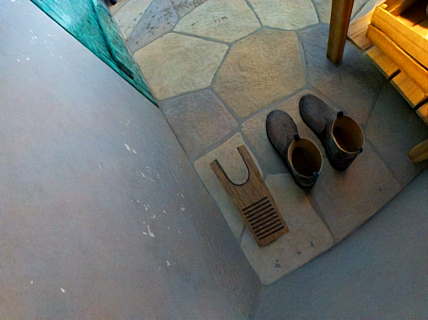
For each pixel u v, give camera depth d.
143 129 0.654
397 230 0.391
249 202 0.762
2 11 0.297
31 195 0.192
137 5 1.297
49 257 0.171
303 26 0.907
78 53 0.509
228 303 0.440
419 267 0.231
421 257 0.245
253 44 0.957
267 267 0.747
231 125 0.902
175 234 0.444
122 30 1.265
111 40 0.852
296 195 0.775
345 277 0.378
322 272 0.511
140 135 0.603
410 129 0.682
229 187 0.775
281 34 0.928
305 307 0.363
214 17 1.062
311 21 0.901
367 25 0.665
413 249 0.276
